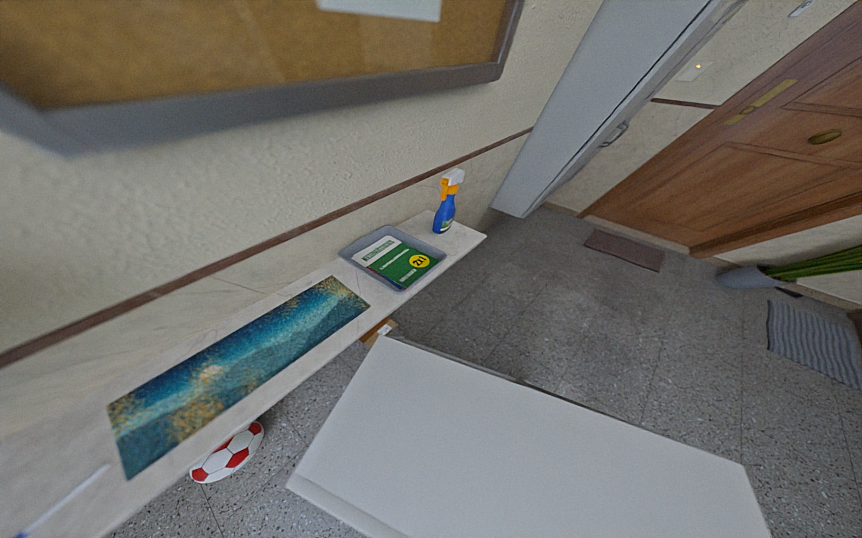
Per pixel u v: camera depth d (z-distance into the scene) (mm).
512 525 273
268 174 257
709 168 1226
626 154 1321
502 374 984
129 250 220
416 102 327
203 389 318
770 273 1220
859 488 765
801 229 1122
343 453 317
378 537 265
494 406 359
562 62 542
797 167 1046
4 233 160
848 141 917
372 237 512
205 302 335
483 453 319
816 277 1237
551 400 366
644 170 1323
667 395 955
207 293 324
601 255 1548
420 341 1106
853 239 1050
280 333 378
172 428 287
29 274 184
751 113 1006
